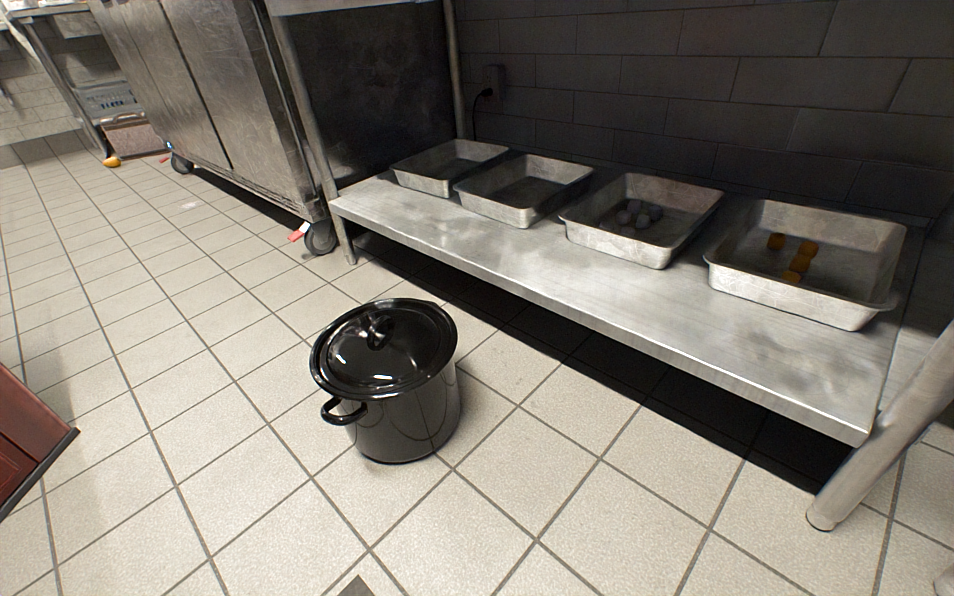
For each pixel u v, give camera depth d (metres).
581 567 0.659
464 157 1.502
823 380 0.596
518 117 1.522
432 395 0.758
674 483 0.751
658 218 1.003
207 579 0.699
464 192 1.103
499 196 1.214
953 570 0.556
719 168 1.142
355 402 0.720
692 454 0.792
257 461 0.876
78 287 1.557
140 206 2.196
